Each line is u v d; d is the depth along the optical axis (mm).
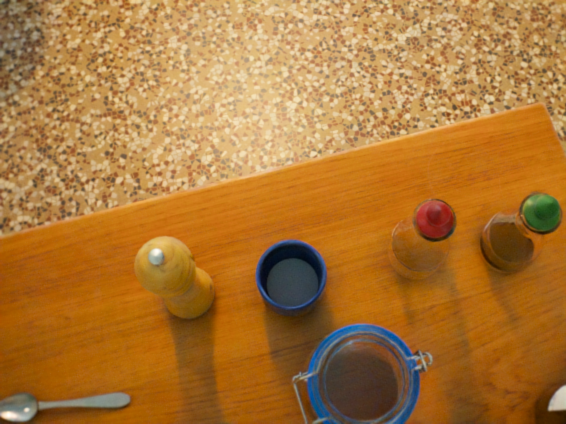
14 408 725
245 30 1913
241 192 813
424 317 769
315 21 1927
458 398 741
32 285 771
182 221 800
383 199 814
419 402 738
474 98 1858
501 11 1952
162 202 807
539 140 844
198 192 812
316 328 763
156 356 749
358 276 783
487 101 1856
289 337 759
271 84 1859
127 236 793
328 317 767
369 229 802
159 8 1932
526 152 838
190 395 736
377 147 836
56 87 1844
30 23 1908
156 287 617
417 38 1916
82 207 1734
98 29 1905
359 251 793
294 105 1840
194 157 1785
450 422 732
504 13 1950
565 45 1920
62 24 1909
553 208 642
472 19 1941
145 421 726
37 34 1897
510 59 1901
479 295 778
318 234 798
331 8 1943
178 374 743
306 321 765
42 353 747
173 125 1814
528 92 1868
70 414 726
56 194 1744
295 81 1864
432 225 654
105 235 792
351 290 777
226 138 1804
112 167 1771
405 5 1951
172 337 756
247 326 762
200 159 1783
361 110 1839
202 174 1770
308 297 761
